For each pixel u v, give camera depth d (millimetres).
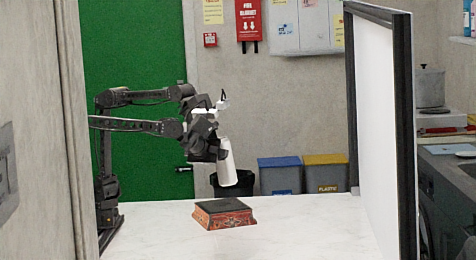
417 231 2232
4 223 604
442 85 4638
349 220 3672
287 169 5868
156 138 6394
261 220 3755
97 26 6269
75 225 910
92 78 6326
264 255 3263
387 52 2687
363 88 3622
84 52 6297
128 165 6424
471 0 4620
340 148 6202
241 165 6218
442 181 3440
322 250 3281
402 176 2212
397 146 2202
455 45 5621
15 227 638
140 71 6319
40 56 785
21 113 685
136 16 6259
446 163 3615
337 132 6184
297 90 6137
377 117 3096
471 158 3693
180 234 3614
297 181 5885
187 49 6079
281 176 5876
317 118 6168
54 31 872
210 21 6059
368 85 3387
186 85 3211
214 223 3653
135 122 2930
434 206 3698
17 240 641
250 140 6190
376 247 3278
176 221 3823
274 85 6132
